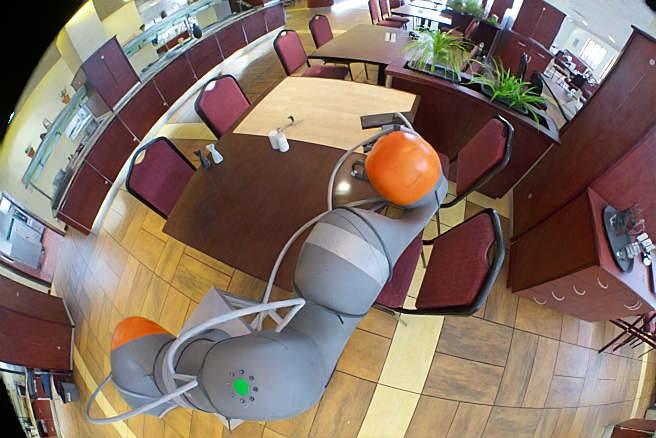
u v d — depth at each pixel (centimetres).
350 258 27.1
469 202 169.7
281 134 79.5
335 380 127.7
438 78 96.1
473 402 123.4
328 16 357.7
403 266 102.1
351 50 124.6
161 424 101.0
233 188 81.1
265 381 19.6
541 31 139.8
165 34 299.4
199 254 149.0
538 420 114.6
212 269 145.9
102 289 131.4
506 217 167.5
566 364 128.7
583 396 116.7
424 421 119.9
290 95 101.5
